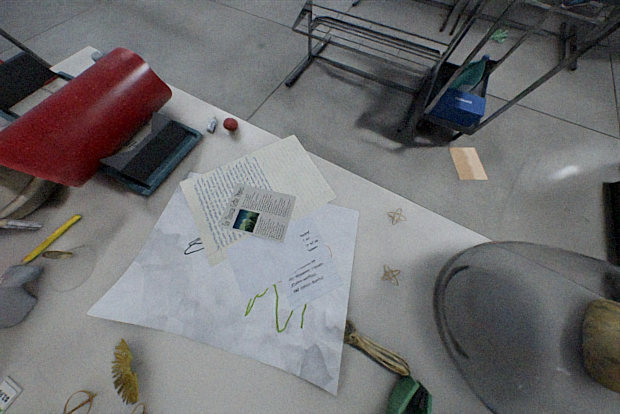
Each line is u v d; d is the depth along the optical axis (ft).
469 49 5.846
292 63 5.528
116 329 0.611
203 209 0.771
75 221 0.746
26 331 0.607
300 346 0.579
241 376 0.565
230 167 0.853
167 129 0.766
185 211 0.769
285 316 0.622
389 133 4.492
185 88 5.079
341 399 0.546
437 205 3.760
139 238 0.728
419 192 3.873
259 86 5.125
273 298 0.645
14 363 0.575
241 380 0.562
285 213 0.763
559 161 4.196
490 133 4.507
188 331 0.608
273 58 5.617
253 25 6.323
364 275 0.679
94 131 0.679
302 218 0.760
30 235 0.730
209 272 0.677
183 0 6.967
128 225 0.748
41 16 6.480
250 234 0.725
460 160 4.182
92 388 0.553
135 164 0.709
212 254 0.700
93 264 0.689
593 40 2.194
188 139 0.860
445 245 0.723
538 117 4.722
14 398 0.541
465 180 3.991
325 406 0.540
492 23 6.447
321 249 0.710
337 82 5.206
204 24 6.332
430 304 0.643
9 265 0.686
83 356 0.582
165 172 0.810
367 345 0.580
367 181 0.833
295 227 0.740
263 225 0.742
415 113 4.755
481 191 3.889
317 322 0.592
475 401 0.546
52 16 6.484
